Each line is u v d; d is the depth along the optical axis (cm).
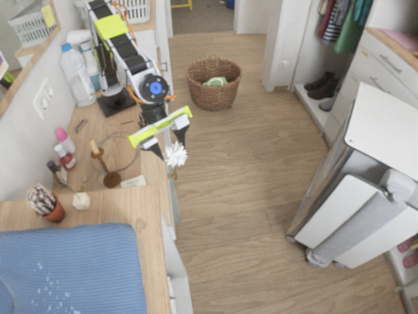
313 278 120.9
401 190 58.3
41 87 67.6
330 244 92.2
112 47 53.6
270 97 222.2
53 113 76.6
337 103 157.7
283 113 208.0
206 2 418.1
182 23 341.2
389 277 116.6
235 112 207.2
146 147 57.8
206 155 176.7
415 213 57.5
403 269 110.0
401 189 58.5
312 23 171.7
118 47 54.4
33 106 63.2
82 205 42.2
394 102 84.5
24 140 57.4
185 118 63.8
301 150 181.2
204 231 140.1
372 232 72.7
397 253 116.8
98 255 34.0
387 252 124.0
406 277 106.6
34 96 63.9
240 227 142.0
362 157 69.8
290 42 188.9
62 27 83.7
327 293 114.8
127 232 36.5
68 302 29.2
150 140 58.3
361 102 82.6
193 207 150.2
